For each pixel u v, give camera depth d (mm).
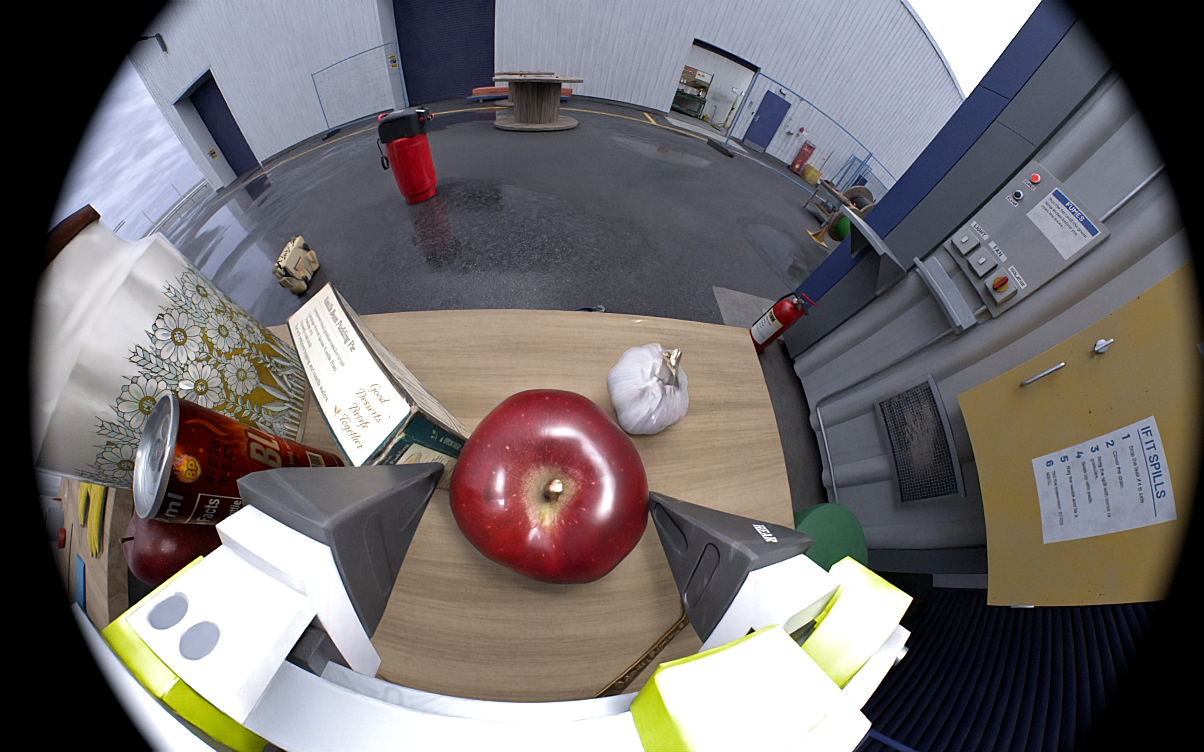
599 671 100
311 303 68
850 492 889
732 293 1598
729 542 52
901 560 520
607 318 207
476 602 106
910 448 603
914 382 607
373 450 60
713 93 5790
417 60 2476
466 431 133
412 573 102
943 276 439
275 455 57
